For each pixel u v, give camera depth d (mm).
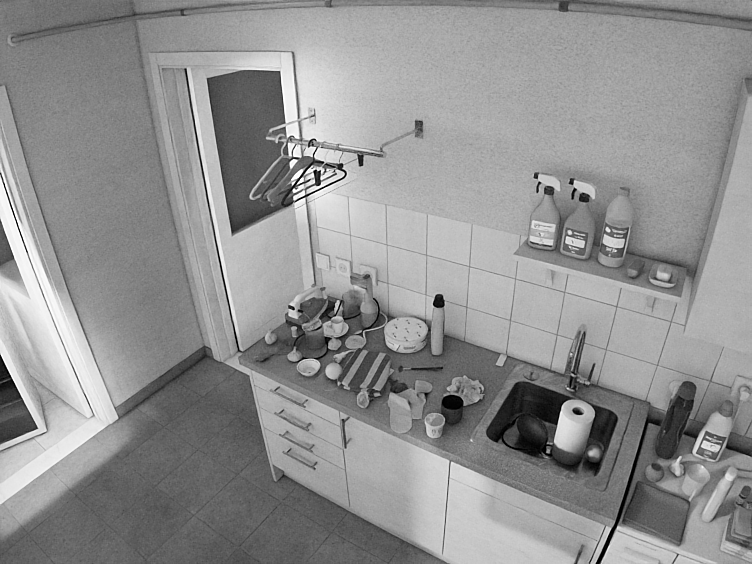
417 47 1851
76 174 2583
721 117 1417
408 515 2225
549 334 2108
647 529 1544
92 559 2336
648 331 1861
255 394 2456
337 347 2319
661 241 1691
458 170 1997
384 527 2517
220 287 3489
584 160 1716
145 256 3111
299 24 2072
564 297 1996
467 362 2243
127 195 2890
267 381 2339
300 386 2136
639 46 1456
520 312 2138
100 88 2558
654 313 1817
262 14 2146
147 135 2893
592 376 2083
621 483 1662
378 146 2146
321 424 2256
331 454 2330
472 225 2077
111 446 2997
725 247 1283
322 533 2513
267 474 2837
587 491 1645
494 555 2027
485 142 1884
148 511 2606
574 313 2001
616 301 1881
